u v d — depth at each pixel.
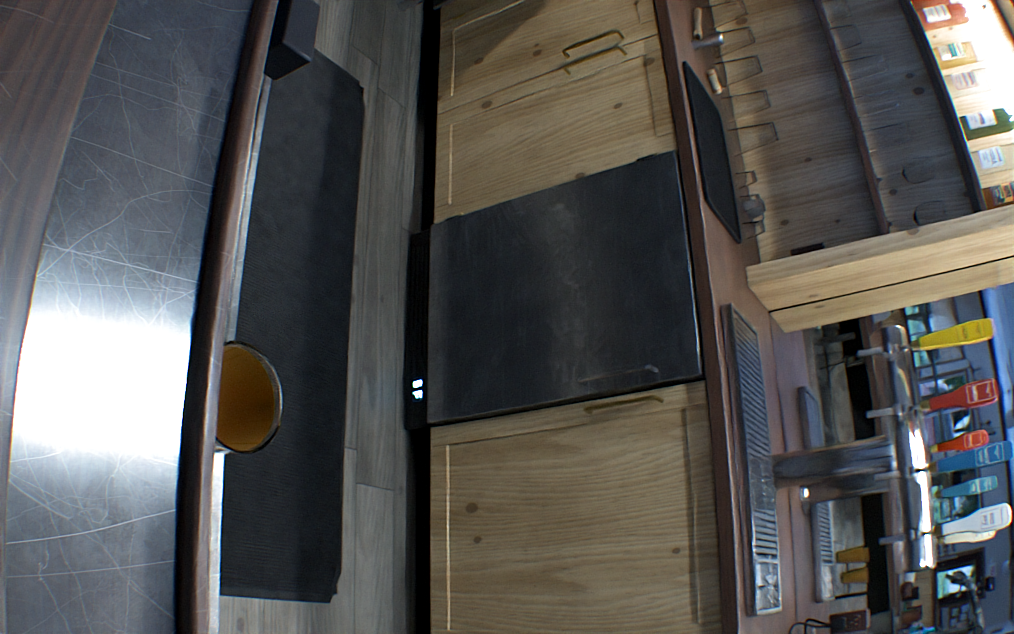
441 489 2.059
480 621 1.886
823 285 2.147
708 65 2.406
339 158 2.190
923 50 2.106
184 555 0.355
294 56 0.742
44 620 0.279
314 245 2.033
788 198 2.398
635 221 1.966
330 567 1.835
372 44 2.442
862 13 2.420
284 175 1.980
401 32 2.606
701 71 2.282
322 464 1.894
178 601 0.349
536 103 2.294
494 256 2.170
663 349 1.824
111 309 0.354
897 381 1.793
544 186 2.177
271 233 1.902
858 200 2.268
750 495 1.658
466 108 2.434
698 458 1.721
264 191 1.908
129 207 0.373
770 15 2.620
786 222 2.380
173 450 0.370
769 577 1.684
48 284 0.323
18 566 0.276
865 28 2.400
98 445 0.332
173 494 0.364
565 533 1.842
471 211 2.291
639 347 1.859
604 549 1.778
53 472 0.306
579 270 2.011
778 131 2.481
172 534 0.357
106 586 0.315
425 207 2.497
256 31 0.466
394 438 2.160
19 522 0.283
